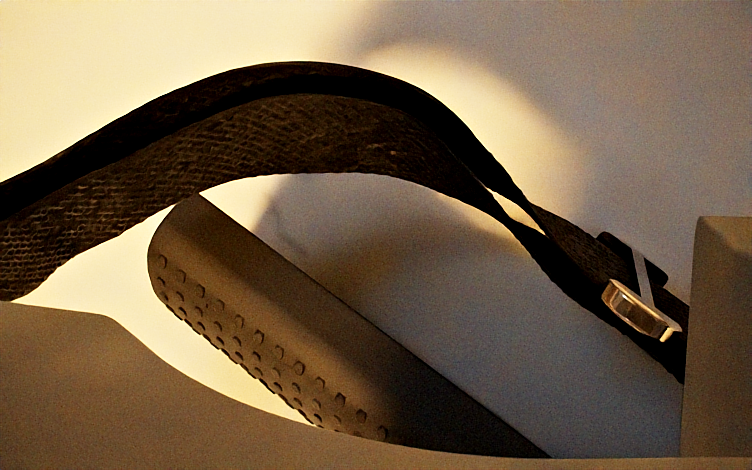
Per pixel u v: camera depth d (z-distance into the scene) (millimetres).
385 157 273
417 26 316
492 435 265
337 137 267
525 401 298
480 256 305
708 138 295
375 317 309
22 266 250
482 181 276
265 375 287
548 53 307
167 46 332
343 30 321
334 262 314
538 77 307
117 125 249
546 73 307
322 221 316
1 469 133
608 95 302
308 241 316
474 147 261
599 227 299
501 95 309
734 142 294
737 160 293
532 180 304
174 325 322
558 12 308
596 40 305
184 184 265
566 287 258
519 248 303
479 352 302
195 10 332
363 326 275
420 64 315
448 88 312
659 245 295
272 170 274
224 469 131
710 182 294
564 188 302
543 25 308
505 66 309
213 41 329
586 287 266
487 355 302
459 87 311
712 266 199
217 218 286
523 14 310
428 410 268
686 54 299
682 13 300
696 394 209
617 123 301
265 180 321
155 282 294
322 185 317
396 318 308
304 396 281
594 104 303
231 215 322
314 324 277
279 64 255
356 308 311
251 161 269
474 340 303
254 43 326
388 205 312
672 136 297
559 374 297
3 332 169
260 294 281
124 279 327
